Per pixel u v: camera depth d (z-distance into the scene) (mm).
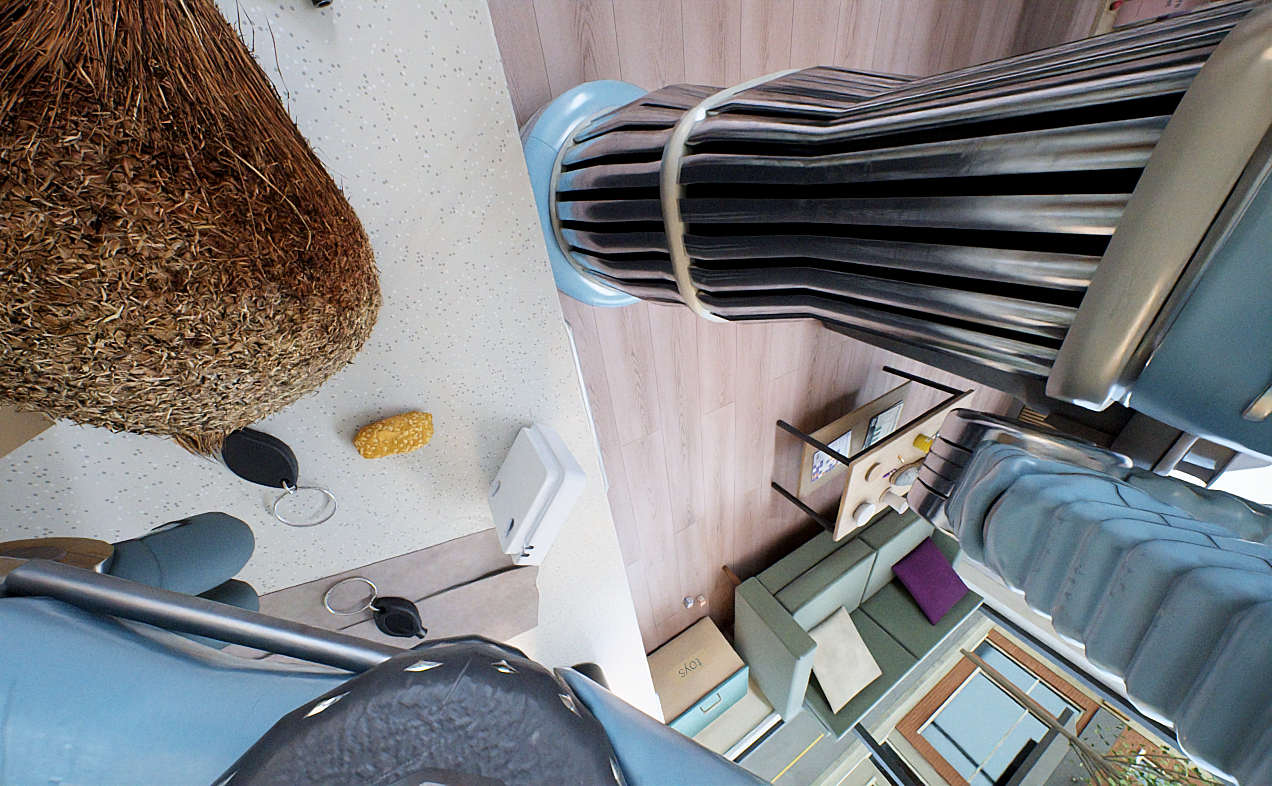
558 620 381
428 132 179
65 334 83
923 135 290
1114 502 166
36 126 74
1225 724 105
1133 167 195
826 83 393
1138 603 131
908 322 330
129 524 188
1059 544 162
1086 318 229
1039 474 188
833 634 2178
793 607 1995
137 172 82
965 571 2807
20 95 74
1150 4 1264
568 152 718
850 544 2245
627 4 898
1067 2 1619
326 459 218
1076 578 151
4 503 165
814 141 336
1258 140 168
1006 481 199
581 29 877
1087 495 169
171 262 87
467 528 283
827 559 2186
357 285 131
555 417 278
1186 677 116
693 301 545
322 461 217
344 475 226
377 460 231
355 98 163
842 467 2105
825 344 1834
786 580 2136
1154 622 125
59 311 80
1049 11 1590
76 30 83
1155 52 196
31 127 74
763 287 440
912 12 1277
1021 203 233
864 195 330
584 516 336
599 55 915
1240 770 102
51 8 82
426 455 245
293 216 109
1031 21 1565
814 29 1141
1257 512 207
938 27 1355
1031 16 1552
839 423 1880
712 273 476
